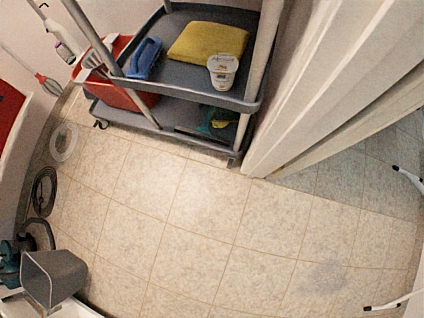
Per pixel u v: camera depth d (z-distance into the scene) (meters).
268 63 0.377
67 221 0.787
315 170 0.840
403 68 0.107
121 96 0.619
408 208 0.751
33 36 0.553
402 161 0.835
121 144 0.898
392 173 0.818
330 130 0.272
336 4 0.096
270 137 0.384
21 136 0.710
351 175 0.827
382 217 0.753
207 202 0.814
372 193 0.794
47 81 0.738
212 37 0.425
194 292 0.701
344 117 0.225
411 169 0.817
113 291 0.691
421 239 0.634
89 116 0.956
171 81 0.403
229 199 0.816
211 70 0.326
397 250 0.687
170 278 0.720
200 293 0.699
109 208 0.810
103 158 0.880
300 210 0.792
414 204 0.753
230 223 0.787
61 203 0.814
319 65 0.162
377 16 0.078
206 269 0.732
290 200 0.806
